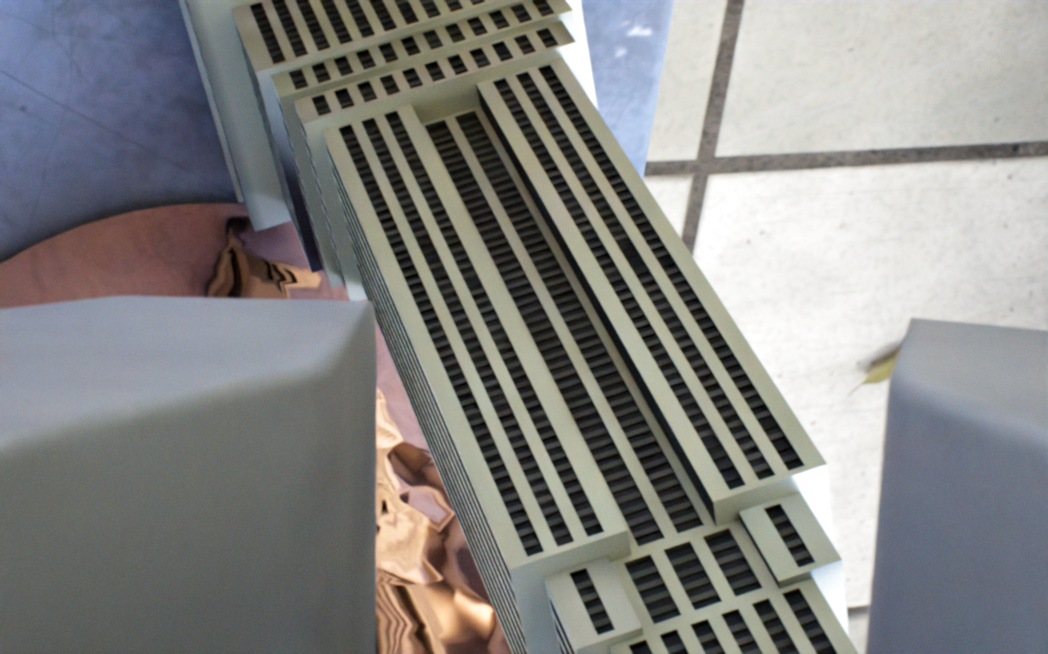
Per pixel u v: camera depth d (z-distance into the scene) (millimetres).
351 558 78
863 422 1484
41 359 63
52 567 52
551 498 149
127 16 219
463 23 200
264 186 221
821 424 1473
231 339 70
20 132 223
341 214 199
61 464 51
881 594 66
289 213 221
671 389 157
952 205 1389
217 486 59
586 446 156
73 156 227
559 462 152
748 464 148
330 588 68
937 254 1411
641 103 244
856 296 1412
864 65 1303
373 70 196
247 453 60
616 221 174
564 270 174
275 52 200
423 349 165
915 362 69
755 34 1266
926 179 1370
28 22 216
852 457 1501
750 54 1274
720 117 1296
